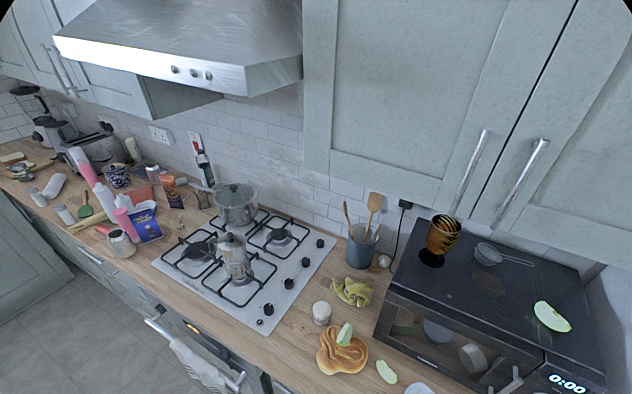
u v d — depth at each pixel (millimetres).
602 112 353
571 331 598
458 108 434
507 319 616
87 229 1189
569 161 399
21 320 1772
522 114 390
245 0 457
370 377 753
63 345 1656
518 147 415
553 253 785
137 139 1657
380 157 552
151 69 506
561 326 581
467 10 365
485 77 388
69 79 932
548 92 363
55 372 1537
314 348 811
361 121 530
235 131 1180
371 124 523
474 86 407
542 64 351
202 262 1050
